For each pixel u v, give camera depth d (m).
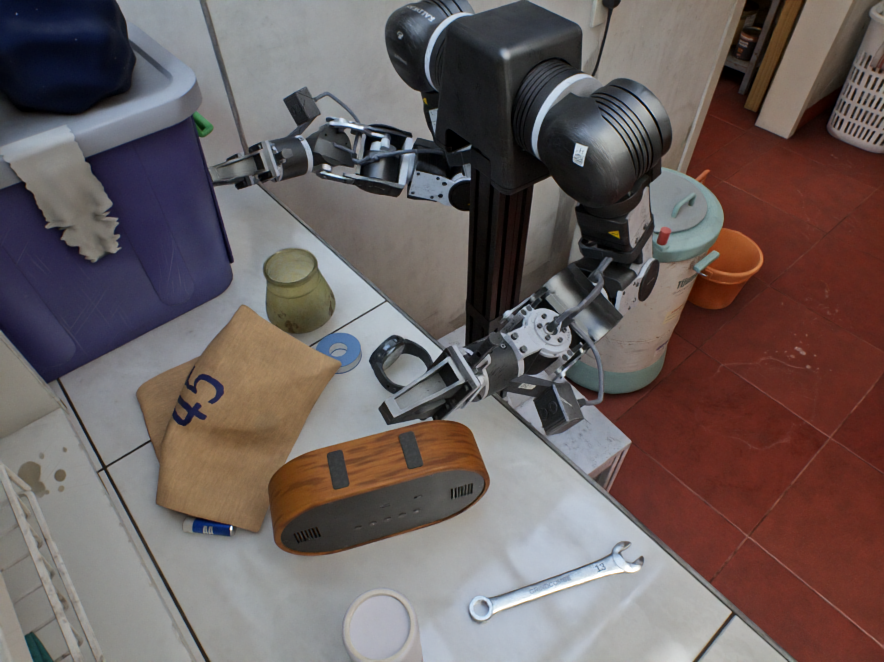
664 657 0.505
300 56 0.925
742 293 2.103
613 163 0.552
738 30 3.035
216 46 0.830
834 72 2.697
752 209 2.420
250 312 0.613
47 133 0.532
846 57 2.688
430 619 0.527
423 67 0.724
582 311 0.662
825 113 2.925
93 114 0.566
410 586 0.545
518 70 0.603
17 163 0.514
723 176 2.574
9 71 0.523
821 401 1.798
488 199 0.775
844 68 2.761
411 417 0.553
